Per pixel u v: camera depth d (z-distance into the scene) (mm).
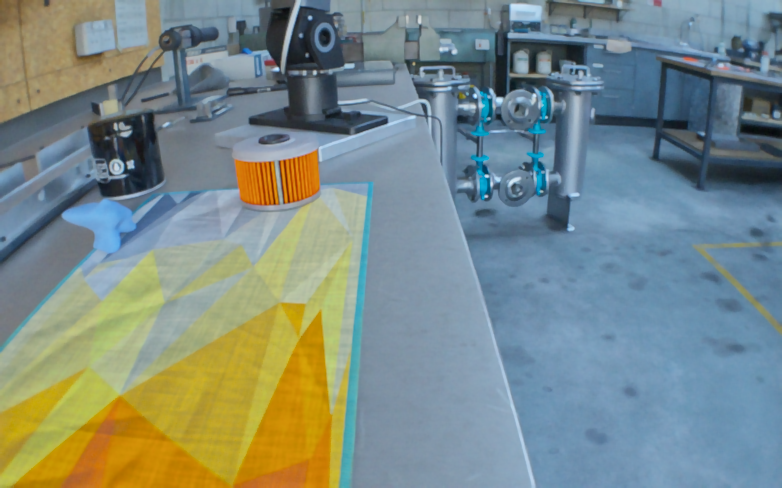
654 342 1652
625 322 1777
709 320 1739
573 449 1256
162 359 241
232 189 476
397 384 226
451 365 237
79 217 348
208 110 826
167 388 221
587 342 1686
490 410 208
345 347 250
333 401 215
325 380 228
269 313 279
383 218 400
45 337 254
